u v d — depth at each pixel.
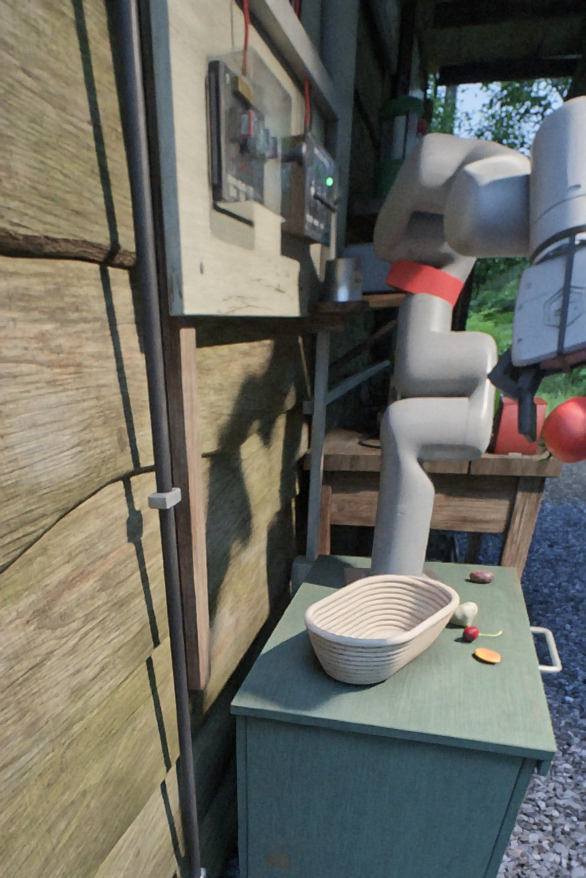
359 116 1.416
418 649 0.860
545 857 1.378
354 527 2.549
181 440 0.667
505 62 2.758
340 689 0.845
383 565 1.082
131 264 0.548
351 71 1.043
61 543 0.528
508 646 0.930
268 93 0.675
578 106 0.529
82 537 0.558
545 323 0.568
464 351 0.916
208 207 0.575
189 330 0.623
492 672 0.865
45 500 0.478
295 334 1.152
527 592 2.676
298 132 0.807
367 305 1.033
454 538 2.163
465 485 1.246
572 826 1.466
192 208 0.543
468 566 1.231
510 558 1.289
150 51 0.485
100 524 0.585
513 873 1.351
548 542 3.244
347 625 0.930
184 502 0.707
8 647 0.475
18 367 0.430
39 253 0.429
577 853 1.385
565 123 0.535
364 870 0.940
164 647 0.789
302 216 0.784
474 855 0.851
